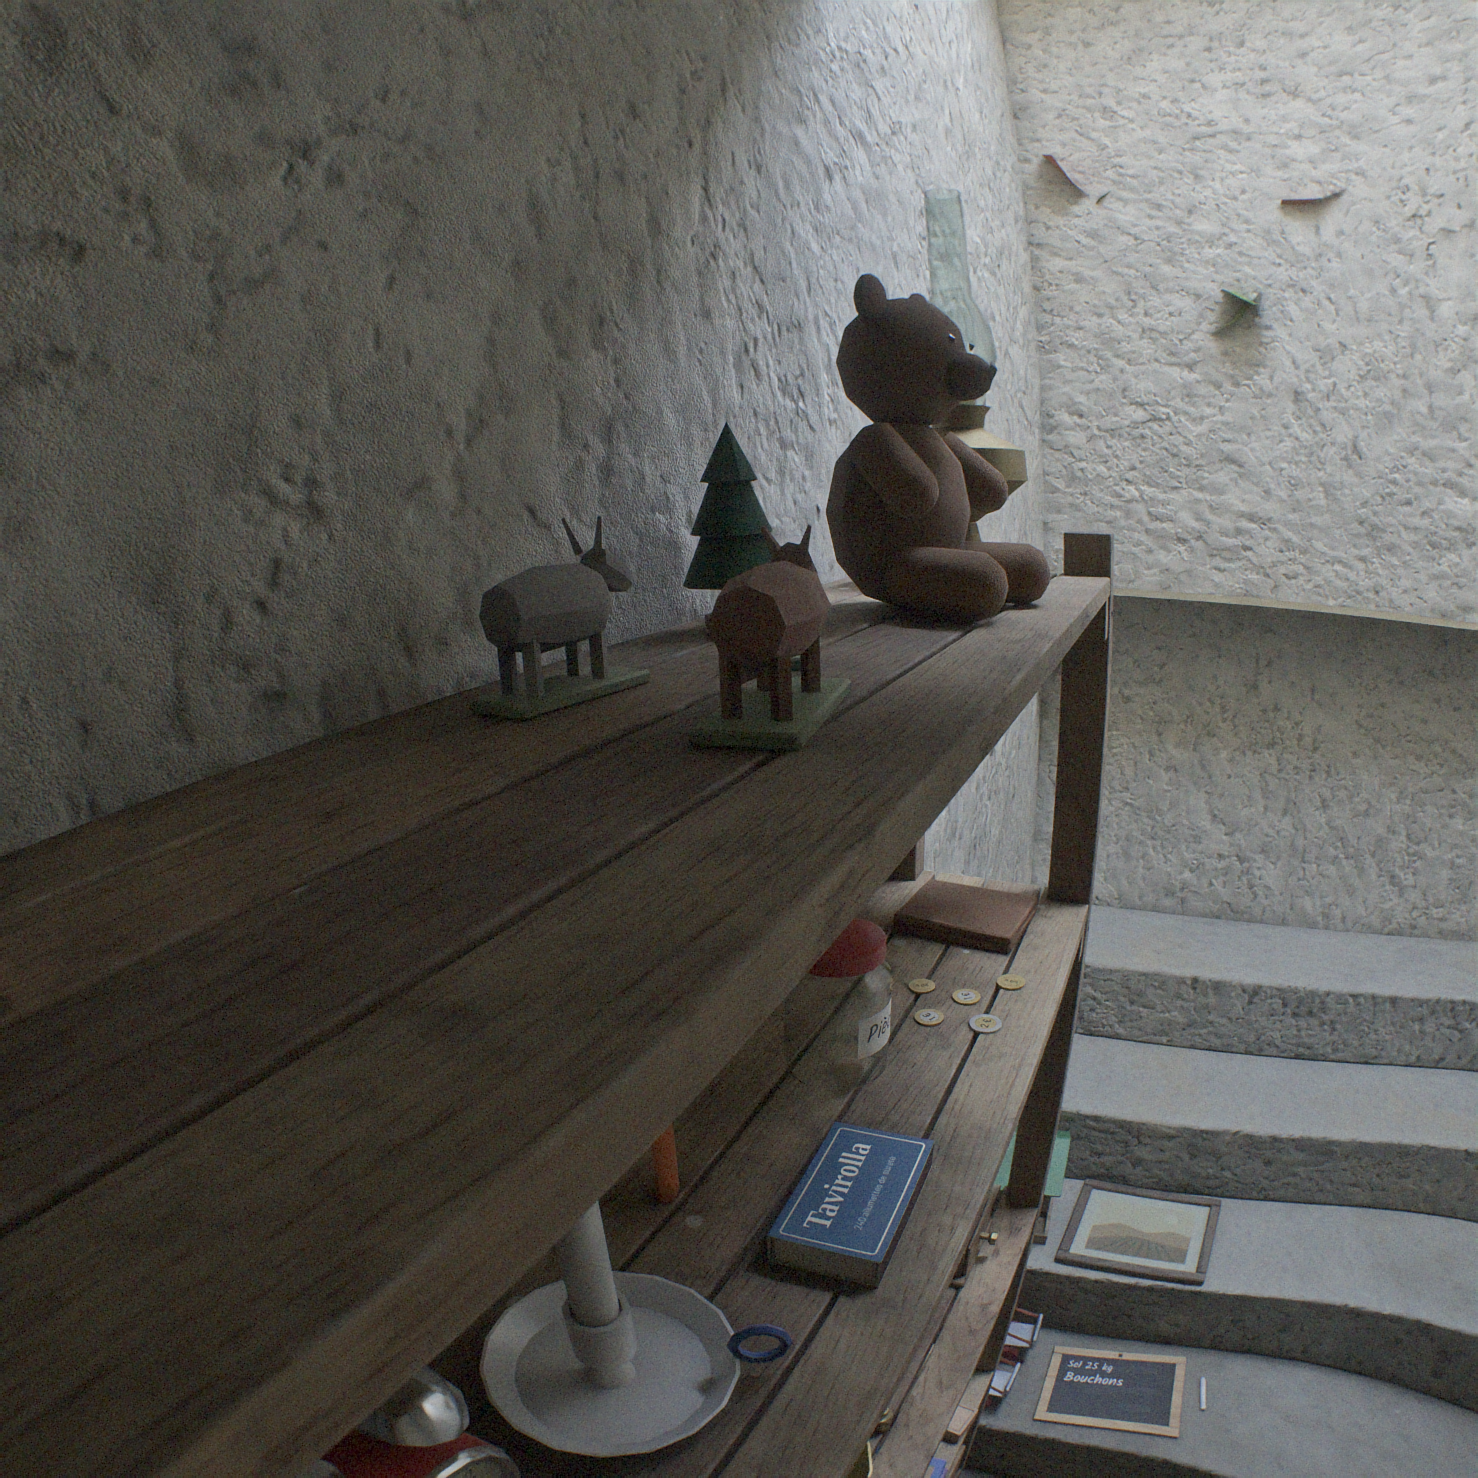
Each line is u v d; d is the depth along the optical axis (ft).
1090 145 5.059
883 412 1.791
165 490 0.888
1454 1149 3.943
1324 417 4.903
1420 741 5.103
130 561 0.861
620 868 0.668
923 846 3.159
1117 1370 4.170
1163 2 4.434
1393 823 5.337
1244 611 5.577
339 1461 0.712
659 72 1.605
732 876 0.645
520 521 1.461
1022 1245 3.027
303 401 1.046
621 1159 0.423
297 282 0.993
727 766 0.900
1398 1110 4.395
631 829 0.745
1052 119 5.111
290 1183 0.334
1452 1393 3.471
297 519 1.072
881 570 1.832
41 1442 0.195
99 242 0.728
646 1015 0.474
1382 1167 4.204
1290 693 5.550
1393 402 4.603
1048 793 6.623
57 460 0.750
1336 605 5.223
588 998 0.493
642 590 1.800
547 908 0.606
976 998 2.342
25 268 0.665
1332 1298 3.721
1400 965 5.062
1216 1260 4.289
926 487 1.629
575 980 0.512
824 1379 1.222
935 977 2.481
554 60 1.320
